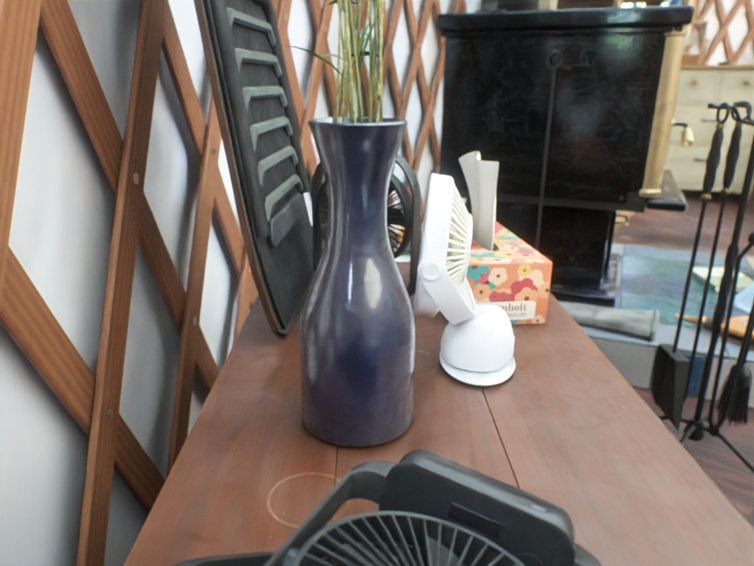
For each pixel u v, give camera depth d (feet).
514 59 5.126
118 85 2.639
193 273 3.286
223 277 4.081
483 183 2.662
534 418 1.843
